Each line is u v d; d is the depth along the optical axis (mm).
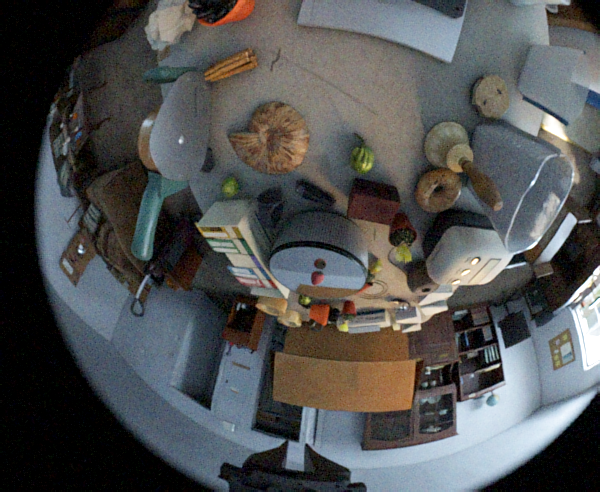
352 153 277
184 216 1488
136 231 169
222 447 570
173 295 2575
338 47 203
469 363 1804
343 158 312
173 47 165
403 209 368
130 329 1609
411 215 376
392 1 142
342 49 205
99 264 1472
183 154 223
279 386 573
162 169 184
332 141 294
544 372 1038
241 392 1553
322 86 241
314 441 1128
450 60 185
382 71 221
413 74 218
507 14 108
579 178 886
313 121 275
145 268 923
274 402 1776
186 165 238
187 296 2635
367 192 301
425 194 314
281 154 292
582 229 1007
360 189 304
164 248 1114
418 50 191
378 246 439
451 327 1986
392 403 523
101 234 981
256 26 175
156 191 192
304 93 248
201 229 360
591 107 442
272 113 253
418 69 213
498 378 1361
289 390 566
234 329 2035
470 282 332
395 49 198
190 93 188
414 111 253
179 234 1228
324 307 627
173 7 77
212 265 2059
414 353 1792
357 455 930
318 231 330
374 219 321
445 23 150
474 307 2260
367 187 314
